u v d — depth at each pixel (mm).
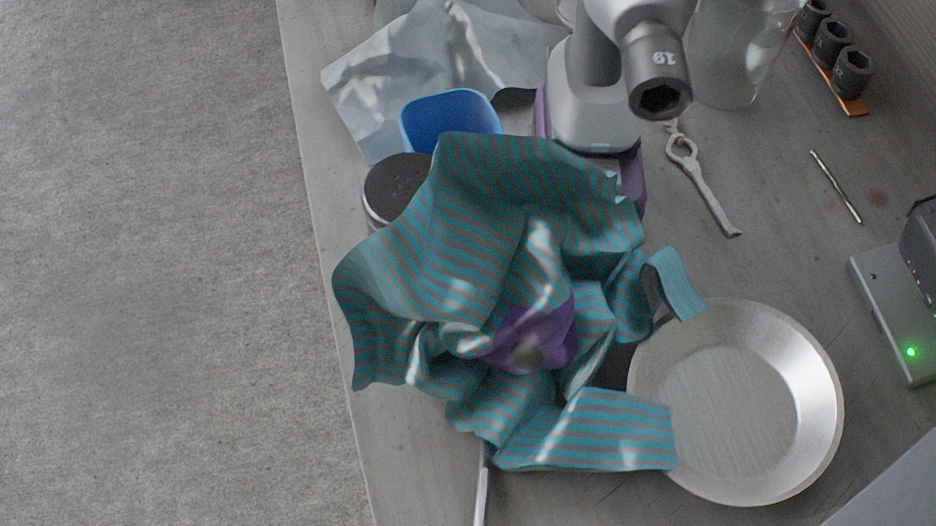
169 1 2141
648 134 724
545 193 571
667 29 421
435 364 564
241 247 1725
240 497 1440
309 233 1750
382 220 519
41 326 1605
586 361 562
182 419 1515
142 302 1646
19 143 1865
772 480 537
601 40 575
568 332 560
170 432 1500
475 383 571
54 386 1535
